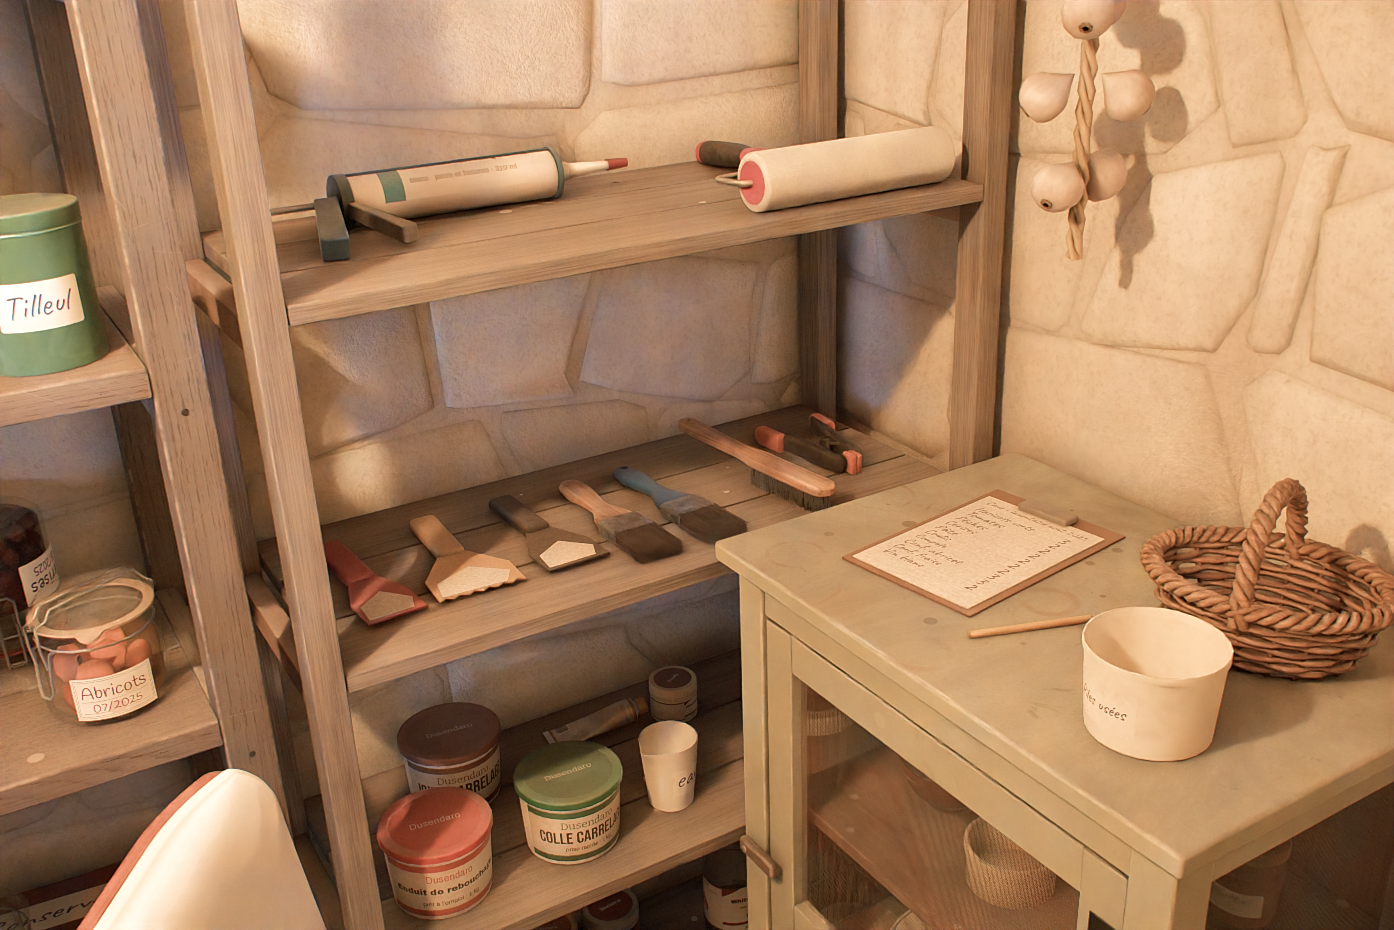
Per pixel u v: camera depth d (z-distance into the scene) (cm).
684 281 164.4
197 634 113.8
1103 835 95.2
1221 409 126.1
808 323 172.3
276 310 104.4
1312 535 119.7
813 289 169.6
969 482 142.1
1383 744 96.4
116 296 121.4
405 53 138.0
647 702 174.4
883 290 165.8
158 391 102.9
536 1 143.5
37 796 108.0
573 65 148.1
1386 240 107.3
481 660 166.6
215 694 113.4
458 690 166.4
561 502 151.3
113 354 104.8
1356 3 105.1
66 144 119.9
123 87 95.0
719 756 162.7
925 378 162.1
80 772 109.2
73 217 99.8
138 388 101.7
